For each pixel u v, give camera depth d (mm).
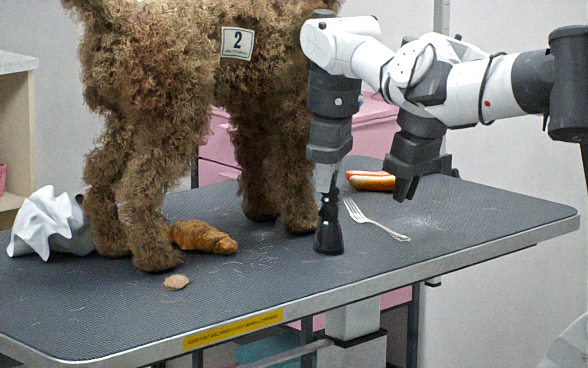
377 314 3061
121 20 2486
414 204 3026
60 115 4827
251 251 2725
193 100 2550
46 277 2574
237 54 2639
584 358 2473
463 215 2954
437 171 3258
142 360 2285
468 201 3050
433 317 4106
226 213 2953
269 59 2659
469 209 2995
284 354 2944
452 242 2786
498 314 3942
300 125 2725
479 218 2936
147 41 2489
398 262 2672
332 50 2537
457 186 3158
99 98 2593
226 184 3156
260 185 2854
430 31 3951
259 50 2663
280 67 2686
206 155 3973
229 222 2896
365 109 3941
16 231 2711
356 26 2607
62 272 2600
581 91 2170
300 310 2494
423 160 2745
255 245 2759
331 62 2546
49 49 4752
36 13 4694
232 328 2397
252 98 2679
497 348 3963
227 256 2696
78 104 4867
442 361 4108
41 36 4723
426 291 4109
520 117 3789
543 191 3776
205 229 2709
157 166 2551
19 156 4374
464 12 3861
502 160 3852
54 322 2366
